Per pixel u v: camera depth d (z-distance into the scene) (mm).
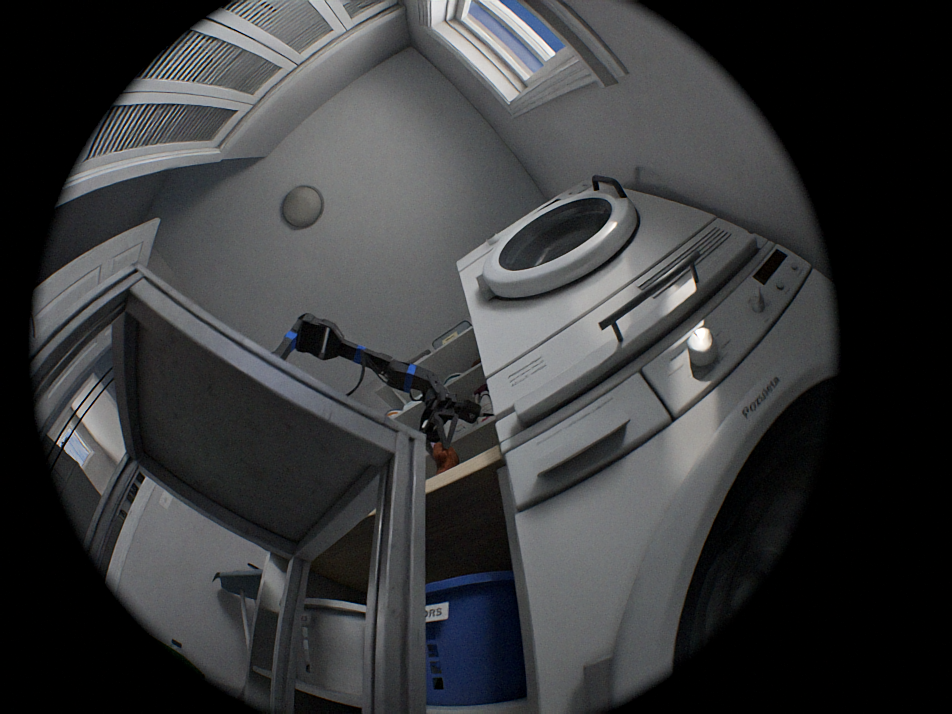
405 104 1705
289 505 512
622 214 604
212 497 528
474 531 624
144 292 284
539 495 356
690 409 290
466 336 1638
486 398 1248
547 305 645
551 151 1261
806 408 133
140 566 805
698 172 447
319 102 1584
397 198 2045
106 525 273
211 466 471
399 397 1790
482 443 1113
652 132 505
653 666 88
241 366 329
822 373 117
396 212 2093
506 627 345
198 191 1869
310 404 358
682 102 320
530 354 575
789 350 199
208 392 387
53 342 132
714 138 313
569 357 503
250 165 1835
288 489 486
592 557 253
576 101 706
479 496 557
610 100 551
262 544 544
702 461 205
